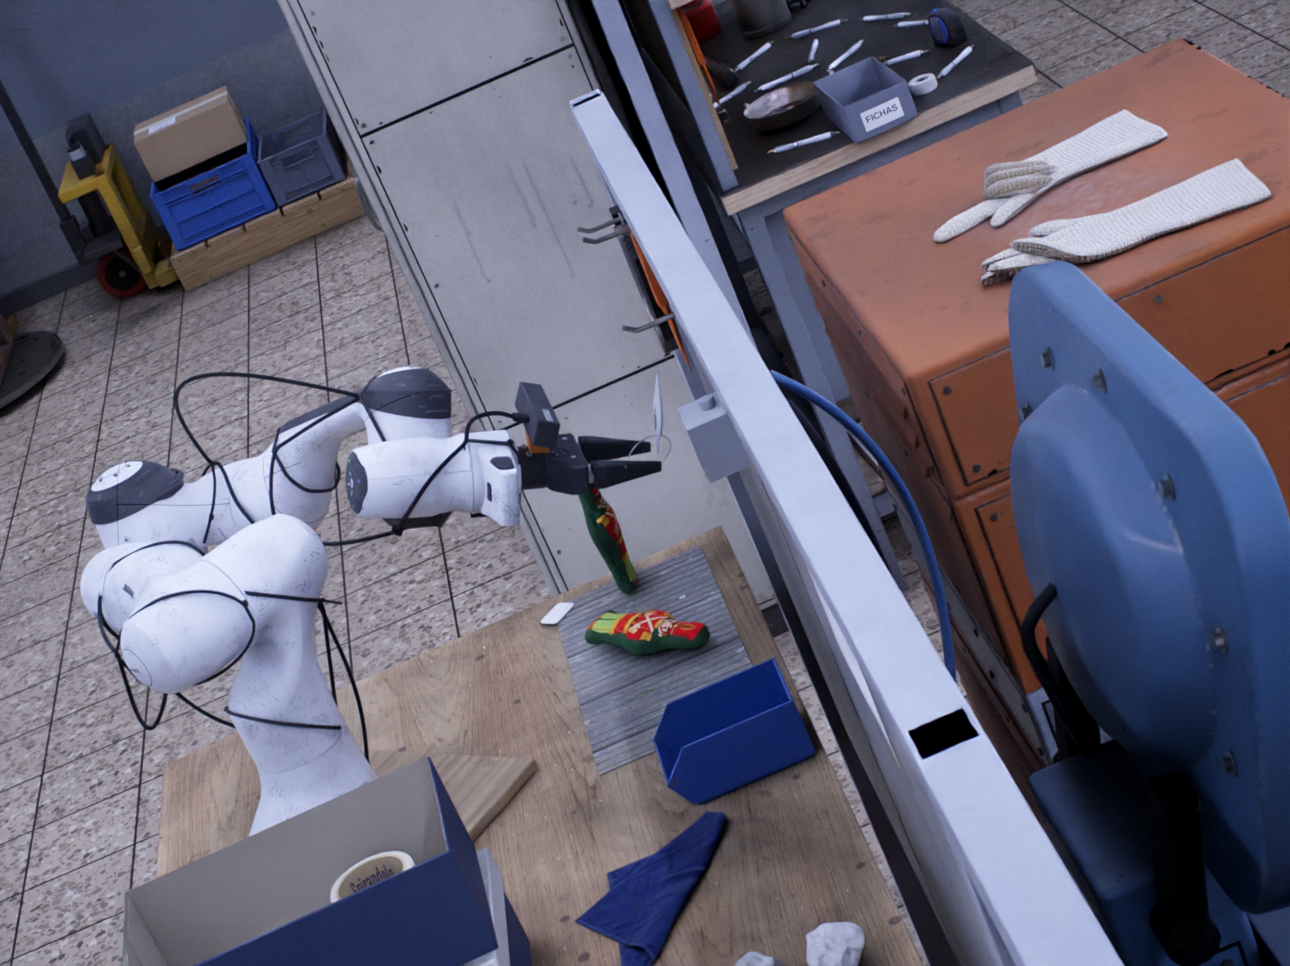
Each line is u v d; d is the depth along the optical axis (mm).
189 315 8106
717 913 2396
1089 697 1880
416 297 4285
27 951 4703
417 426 2696
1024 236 2565
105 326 8384
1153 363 1747
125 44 8721
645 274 2818
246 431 6865
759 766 2570
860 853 2392
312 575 2649
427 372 2723
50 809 5214
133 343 8070
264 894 2416
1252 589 1585
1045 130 2820
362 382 6851
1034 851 1283
